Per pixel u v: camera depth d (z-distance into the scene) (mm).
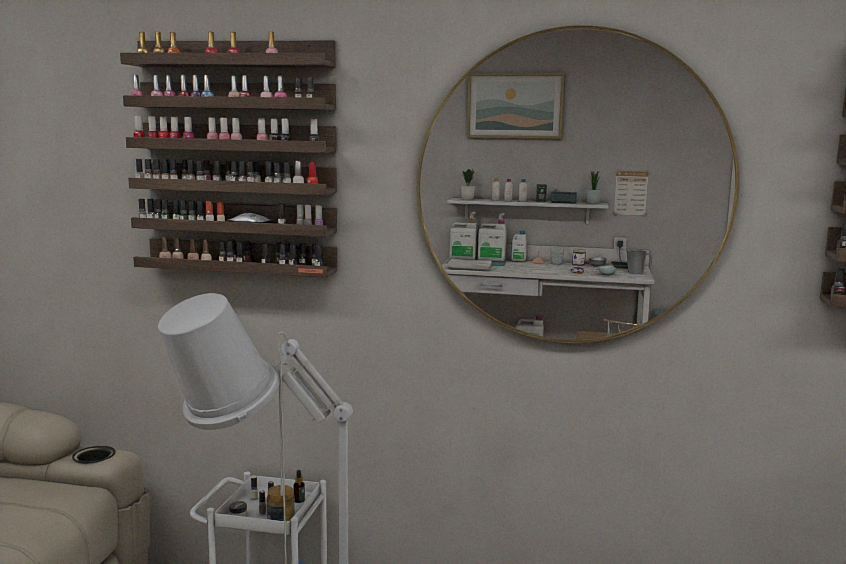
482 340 2170
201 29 2165
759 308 2003
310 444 2343
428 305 2183
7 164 2371
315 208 2184
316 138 2089
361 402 2282
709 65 1918
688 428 2099
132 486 2310
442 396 2227
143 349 2398
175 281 2331
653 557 2189
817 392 2013
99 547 2117
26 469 2291
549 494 2217
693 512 2141
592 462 2172
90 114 2283
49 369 2481
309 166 2104
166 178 2188
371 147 2130
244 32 2142
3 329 2487
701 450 2103
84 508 2104
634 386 2107
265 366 1891
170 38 2119
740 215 1969
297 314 2271
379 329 2227
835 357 1988
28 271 2428
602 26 1925
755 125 1922
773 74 1893
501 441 2216
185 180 2154
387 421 2277
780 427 2049
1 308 2474
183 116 2225
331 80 2118
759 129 1922
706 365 2057
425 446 2267
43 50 2275
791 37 1870
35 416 2334
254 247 2245
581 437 2165
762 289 1992
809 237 1946
